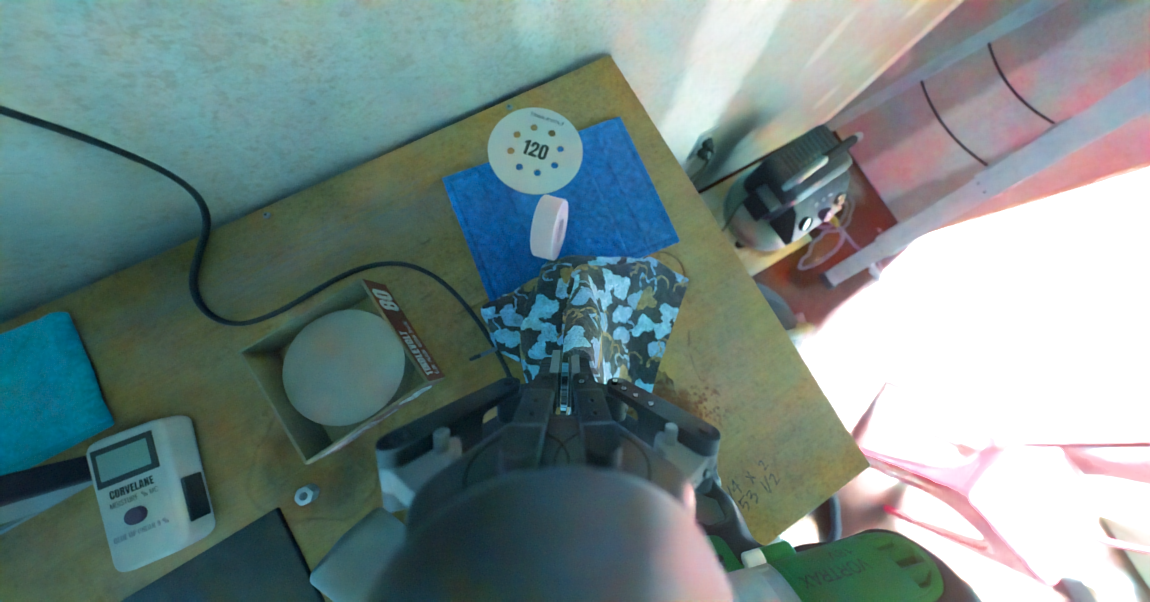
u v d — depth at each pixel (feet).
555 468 0.169
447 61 0.965
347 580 0.707
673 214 1.164
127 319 0.964
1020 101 2.980
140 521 0.816
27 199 0.742
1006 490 2.571
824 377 4.057
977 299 4.402
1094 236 4.717
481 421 0.366
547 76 1.216
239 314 0.993
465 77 1.043
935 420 4.101
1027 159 2.175
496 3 0.892
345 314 0.946
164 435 0.860
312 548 0.921
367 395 0.920
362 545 0.739
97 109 0.671
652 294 1.067
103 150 0.735
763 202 2.810
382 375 0.931
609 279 0.923
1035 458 2.631
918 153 3.869
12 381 0.895
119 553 0.809
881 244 3.323
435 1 0.812
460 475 0.254
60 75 0.605
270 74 0.770
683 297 1.094
